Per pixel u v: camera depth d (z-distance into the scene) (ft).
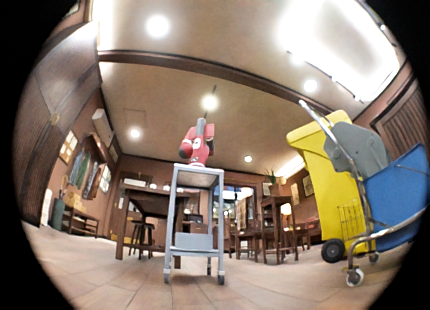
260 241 13.778
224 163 16.969
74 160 6.568
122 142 13.532
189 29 5.880
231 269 4.265
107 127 9.651
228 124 11.823
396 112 1.707
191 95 9.471
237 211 8.216
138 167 15.138
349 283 1.065
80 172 7.062
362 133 1.633
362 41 4.833
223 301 1.544
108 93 8.624
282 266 3.943
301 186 16.245
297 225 13.626
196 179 4.078
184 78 8.369
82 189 7.802
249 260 6.614
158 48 6.592
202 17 5.381
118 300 0.994
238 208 8.114
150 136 12.917
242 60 7.423
